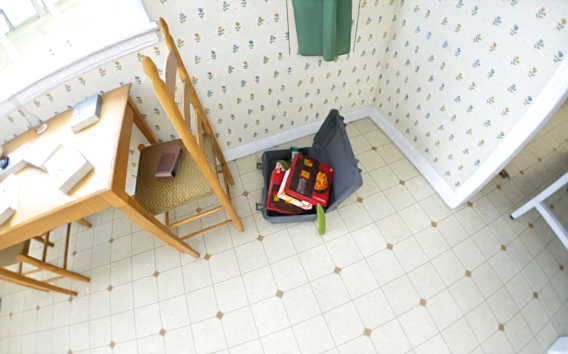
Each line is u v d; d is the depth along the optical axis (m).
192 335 0.925
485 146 0.844
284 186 1.097
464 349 0.751
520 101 0.632
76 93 0.834
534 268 0.869
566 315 0.691
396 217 1.157
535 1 0.439
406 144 1.352
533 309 0.762
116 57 0.794
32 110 0.788
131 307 1.012
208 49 0.924
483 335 0.763
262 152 1.529
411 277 0.972
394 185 1.271
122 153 0.708
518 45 0.561
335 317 0.920
